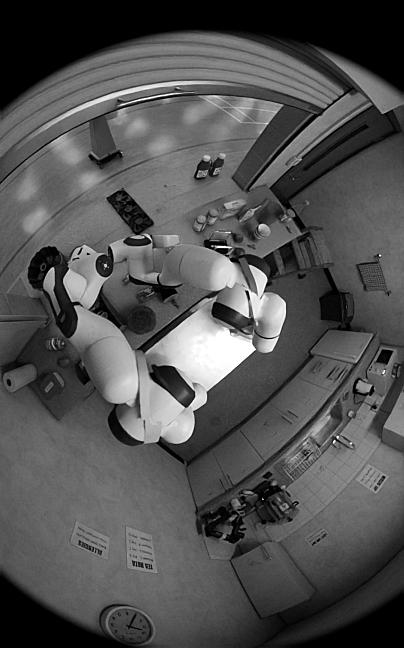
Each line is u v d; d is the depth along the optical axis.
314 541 0.745
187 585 0.361
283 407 1.898
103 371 0.273
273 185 1.057
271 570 0.550
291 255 2.151
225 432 2.180
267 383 2.259
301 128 0.348
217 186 0.910
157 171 1.511
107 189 1.385
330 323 2.497
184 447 2.047
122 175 1.396
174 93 0.097
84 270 0.400
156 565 0.431
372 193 0.915
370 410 1.512
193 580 0.422
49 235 1.267
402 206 0.714
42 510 0.281
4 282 1.120
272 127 0.414
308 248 2.227
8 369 0.595
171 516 0.961
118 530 0.525
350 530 0.631
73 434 0.857
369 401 1.610
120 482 0.896
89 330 0.300
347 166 0.893
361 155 0.654
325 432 1.619
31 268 0.606
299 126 0.332
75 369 0.824
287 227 1.073
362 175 0.844
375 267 1.474
